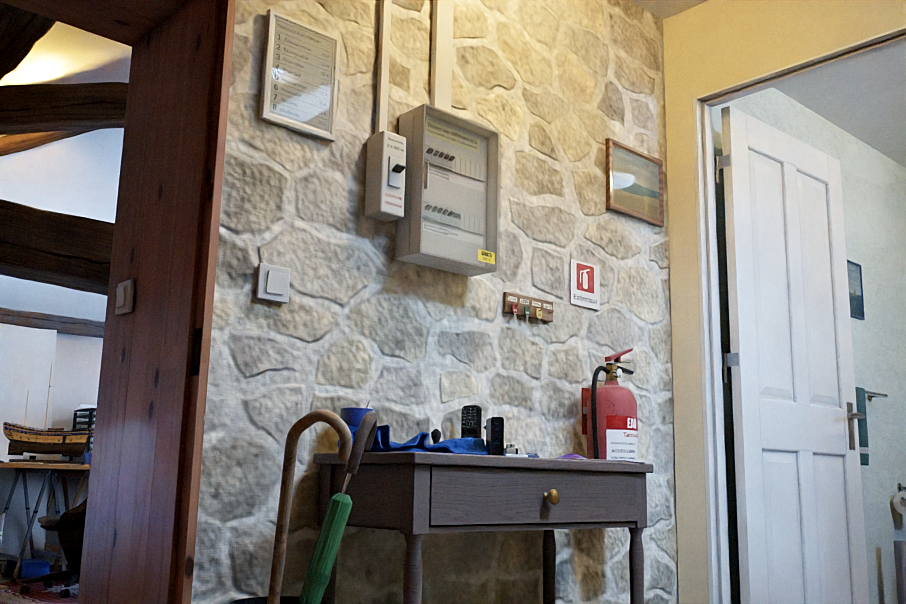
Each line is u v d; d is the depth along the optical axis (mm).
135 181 2280
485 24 2618
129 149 2344
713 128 3416
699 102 3124
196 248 1935
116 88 3988
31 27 3093
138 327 2129
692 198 3063
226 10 2026
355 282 2164
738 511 2898
